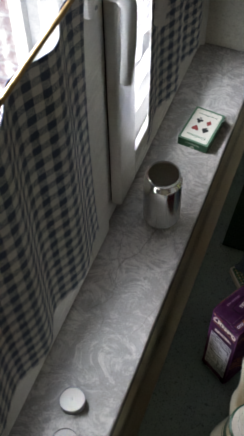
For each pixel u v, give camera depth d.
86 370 1.012
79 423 0.964
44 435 0.955
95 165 0.921
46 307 0.826
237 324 1.059
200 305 1.316
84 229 0.878
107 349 1.032
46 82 0.615
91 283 1.102
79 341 1.041
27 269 0.705
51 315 0.886
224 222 1.434
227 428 0.994
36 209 0.731
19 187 0.631
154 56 0.957
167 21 1.013
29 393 0.992
